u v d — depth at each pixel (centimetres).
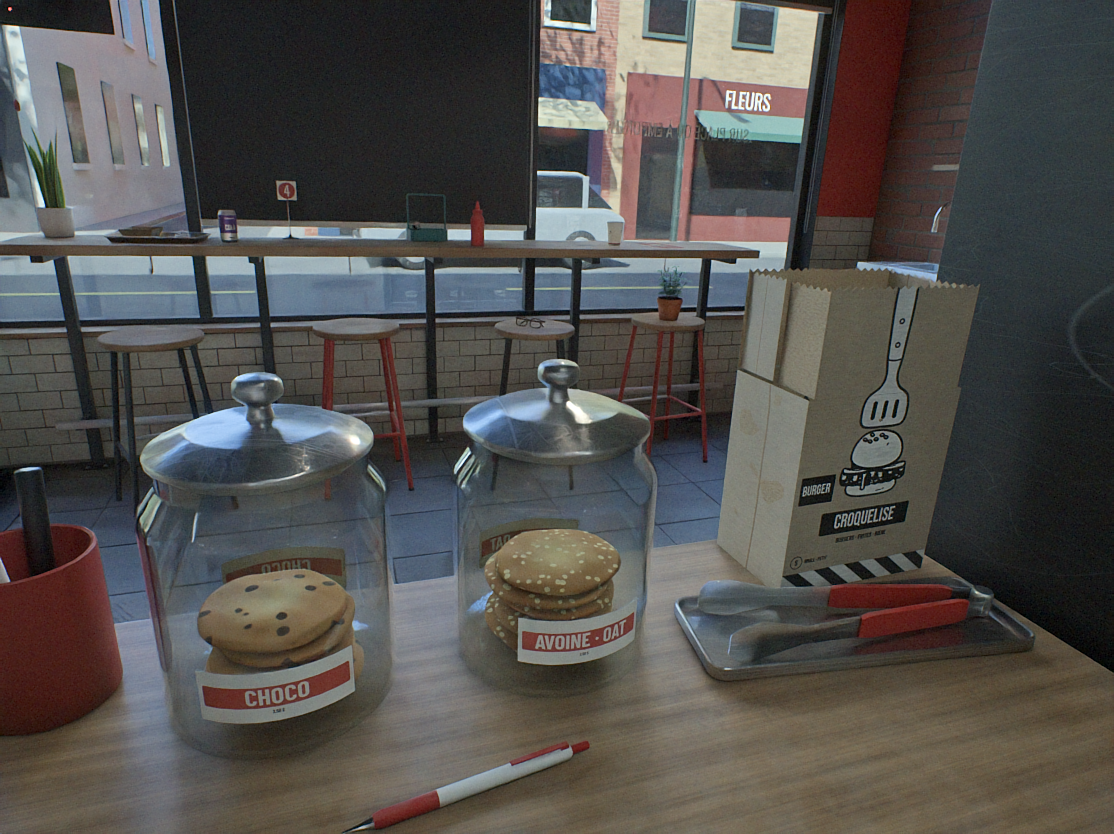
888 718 45.5
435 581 58.8
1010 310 59.2
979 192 61.2
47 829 35.6
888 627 52.8
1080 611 55.4
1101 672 50.8
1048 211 55.6
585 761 41.2
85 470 297.5
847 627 51.7
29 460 298.3
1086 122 52.4
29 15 258.6
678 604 54.8
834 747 42.9
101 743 41.1
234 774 39.3
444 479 302.9
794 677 49.0
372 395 336.8
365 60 298.4
